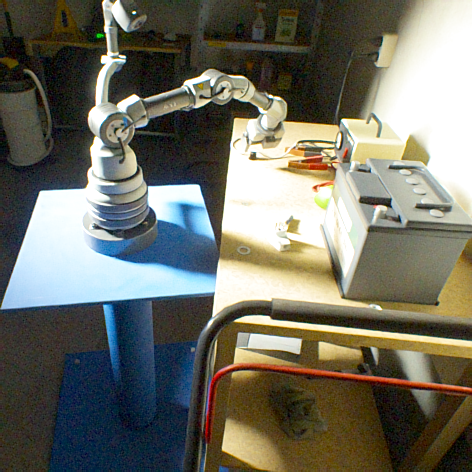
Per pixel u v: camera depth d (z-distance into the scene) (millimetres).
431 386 409
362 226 699
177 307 1866
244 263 847
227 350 778
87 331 1731
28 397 1471
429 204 689
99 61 2988
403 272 723
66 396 1464
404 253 699
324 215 1014
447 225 659
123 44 2843
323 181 1165
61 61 2998
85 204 1083
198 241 966
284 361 1311
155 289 825
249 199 1066
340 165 857
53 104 3402
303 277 818
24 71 2533
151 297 807
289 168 1227
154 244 949
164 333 1737
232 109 3320
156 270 874
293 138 1425
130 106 806
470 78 960
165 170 3001
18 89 2619
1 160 3034
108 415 1411
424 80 1200
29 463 1285
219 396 868
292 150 1303
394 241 686
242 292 775
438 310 755
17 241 2228
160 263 893
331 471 1037
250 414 1157
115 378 1252
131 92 2963
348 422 1148
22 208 2503
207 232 998
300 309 521
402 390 1154
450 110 1037
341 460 1061
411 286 740
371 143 1106
